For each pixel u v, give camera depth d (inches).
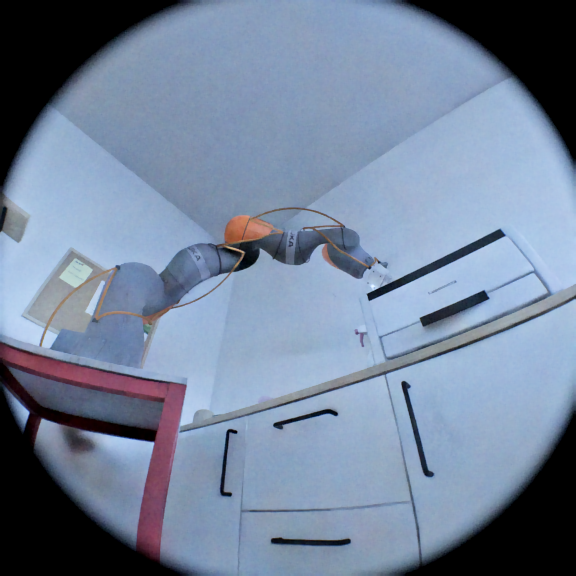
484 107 54.73
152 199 75.32
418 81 57.73
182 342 62.97
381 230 55.81
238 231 37.86
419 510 15.18
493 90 55.58
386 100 61.31
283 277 70.29
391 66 55.66
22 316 38.08
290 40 52.11
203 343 67.85
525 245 20.17
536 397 14.41
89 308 48.39
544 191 36.03
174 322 63.66
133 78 55.57
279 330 59.64
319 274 61.23
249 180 76.65
